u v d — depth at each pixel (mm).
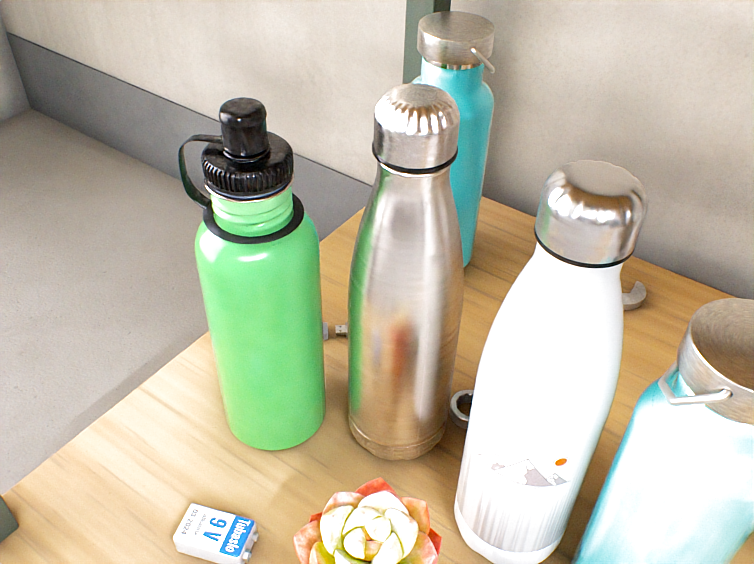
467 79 526
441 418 481
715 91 592
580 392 332
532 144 722
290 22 823
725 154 615
